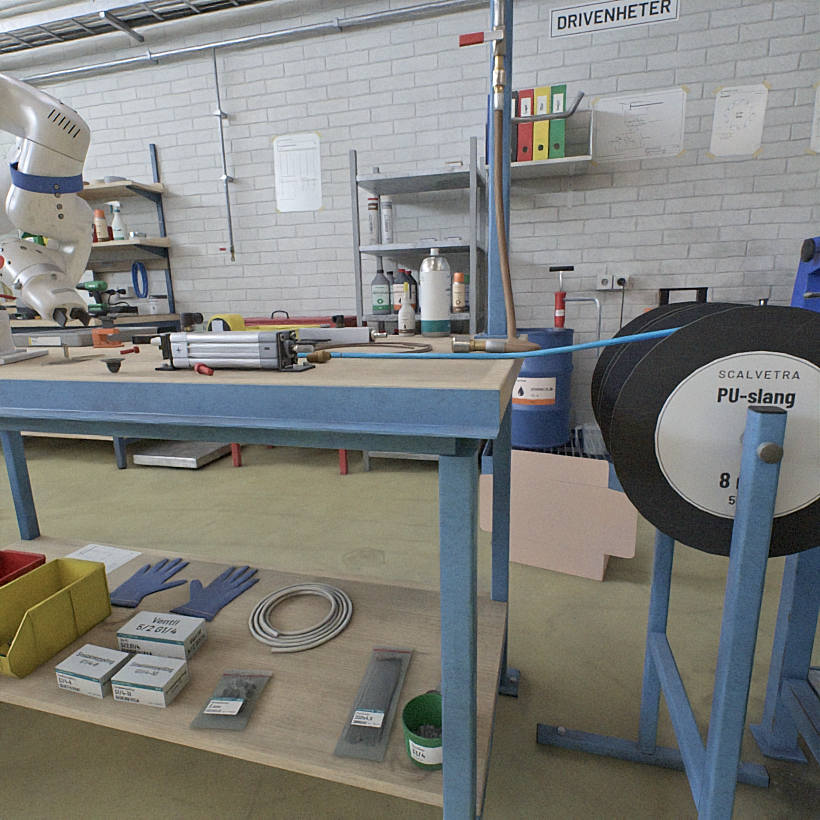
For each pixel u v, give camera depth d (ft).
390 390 1.707
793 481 1.905
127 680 3.107
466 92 9.041
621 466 2.060
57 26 10.116
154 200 10.908
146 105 10.696
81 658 3.312
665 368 1.939
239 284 11.015
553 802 3.260
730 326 1.852
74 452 11.372
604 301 9.177
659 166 8.512
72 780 3.501
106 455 11.078
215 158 10.544
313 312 10.702
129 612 4.047
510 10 3.095
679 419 1.964
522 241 9.325
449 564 1.920
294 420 1.825
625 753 3.518
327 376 1.961
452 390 1.651
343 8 9.279
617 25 8.239
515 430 8.644
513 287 9.538
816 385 1.820
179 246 11.201
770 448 1.726
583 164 8.187
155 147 10.846
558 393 8.417
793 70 7.785
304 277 10.588
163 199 11.059
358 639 3.653
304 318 9.081
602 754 3.566
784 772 3.419
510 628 4.971
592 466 5.521
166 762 3.619
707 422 1.940
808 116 7.856
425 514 7.631
